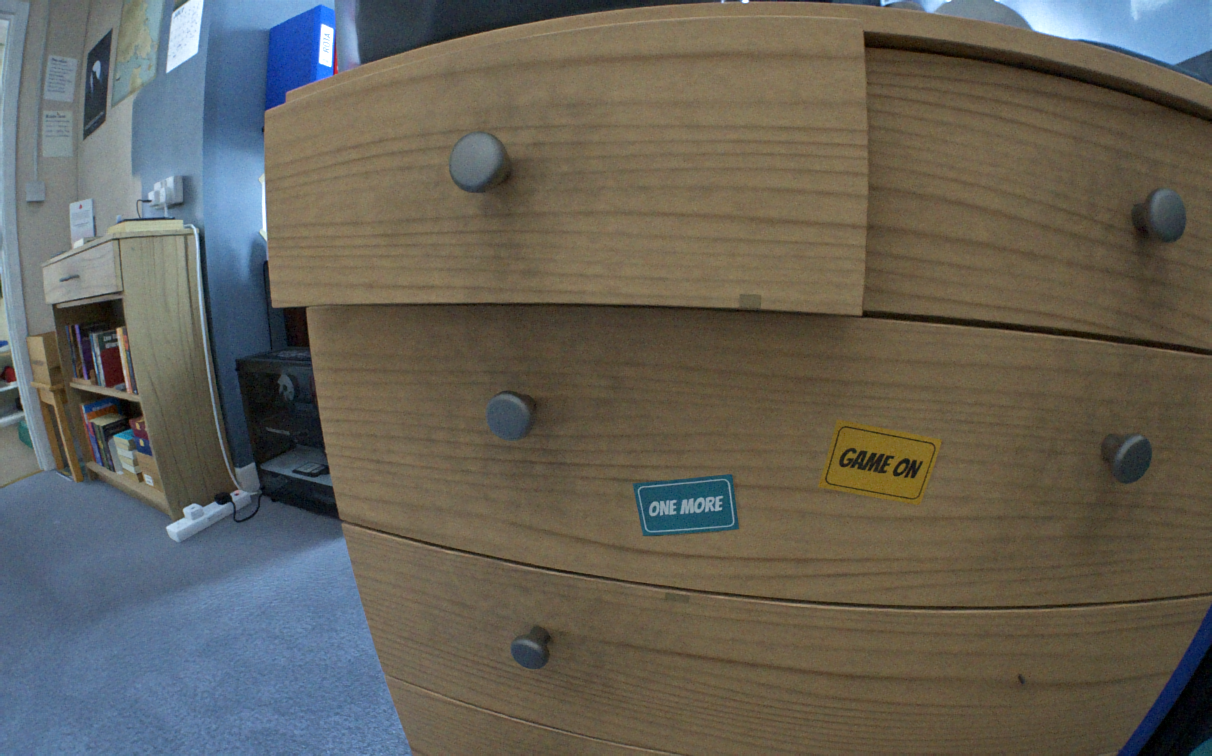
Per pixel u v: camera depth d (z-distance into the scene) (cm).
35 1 91.2
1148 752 27.8
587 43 22.5
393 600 42.1
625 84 22.6
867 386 26.4
